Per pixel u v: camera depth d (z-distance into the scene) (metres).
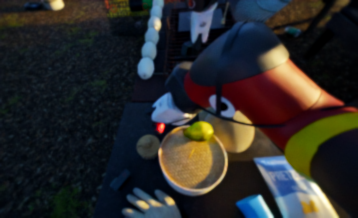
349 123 0.163
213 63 0.207
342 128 0.161
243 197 0.500
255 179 0.524
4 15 2.690
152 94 0.790
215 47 0.208
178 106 0.317
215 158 0.475
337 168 0.137
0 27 2.468
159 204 0.493
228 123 0.542
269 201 0.490
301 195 0.459
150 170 0.570
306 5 1.984
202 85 0.233
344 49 1.515
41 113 1.457
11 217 1.007
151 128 0.671
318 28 1.723
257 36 0.182
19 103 1.554
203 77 0.225
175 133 0.538
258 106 0.209
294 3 2.044
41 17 2.587
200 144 0.502
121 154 0.617
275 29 1.809
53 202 1.022
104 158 1.146
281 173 0.496
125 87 1.551
